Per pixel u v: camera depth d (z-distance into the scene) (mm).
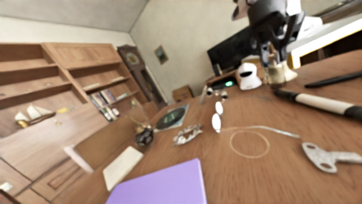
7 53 968
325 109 157
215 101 397
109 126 518
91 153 436
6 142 768
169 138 317
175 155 237
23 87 1080
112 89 1803
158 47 2251
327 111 159
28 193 722
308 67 294
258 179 127
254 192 118
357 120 131
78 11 1447
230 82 1489
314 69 272
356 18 399
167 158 241
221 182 143
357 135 119
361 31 848
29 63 1151
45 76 1184
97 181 298
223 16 1487
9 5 1055
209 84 1903
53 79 1267
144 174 230
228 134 215
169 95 2852
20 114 931
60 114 1035
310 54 1070
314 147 128
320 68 263
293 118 176
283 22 220
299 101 193
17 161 783
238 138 194
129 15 1986
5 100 853
